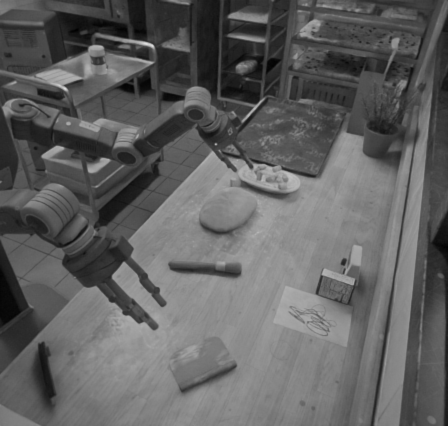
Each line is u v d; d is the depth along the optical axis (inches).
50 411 30.96
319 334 37.41
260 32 143.27
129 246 28.03
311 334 37.38
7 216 27.04
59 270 89.18
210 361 34.55
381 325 33.75
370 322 36.94
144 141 46.90
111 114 149.98
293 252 45.78
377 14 130.18
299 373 34.31
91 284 27.59
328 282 39.50
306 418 31.40
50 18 97.29
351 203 53.56
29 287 72.06
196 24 135.58
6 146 44.92
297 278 42.73
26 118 46.42
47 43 95.86
